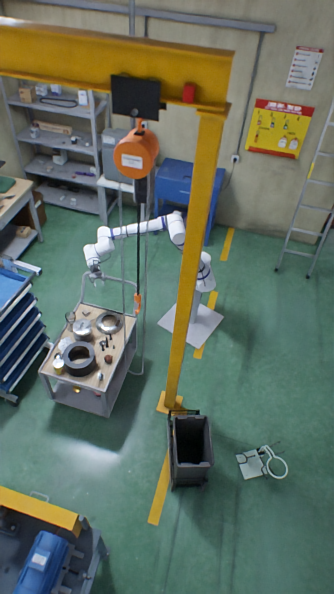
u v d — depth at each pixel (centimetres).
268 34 345.2
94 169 481.9
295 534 276.1
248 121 405.7
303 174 430.5
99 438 315.5
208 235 469.7
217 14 345.3
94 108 400.0
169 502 286.1
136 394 343.4
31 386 343.8
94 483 292.4
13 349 293.4
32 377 349.9
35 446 308.8
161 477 297.5
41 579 178.5
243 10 337.7
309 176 390.7
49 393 309.1
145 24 365.6
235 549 268.2
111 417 328.0
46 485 289.9
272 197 462.4
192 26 357.7
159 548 266.5
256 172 445.0
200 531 274.5
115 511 280.4
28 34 142.6
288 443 320.2
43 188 532.1
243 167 445.1
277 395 349.3
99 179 449.2
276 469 305.7
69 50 142.6
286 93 375.9
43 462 300.9
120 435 318.0
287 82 368.4
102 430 320.1
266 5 330.6
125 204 536.0
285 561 264.9
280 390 352.9
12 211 392.8
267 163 433.3
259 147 421.3
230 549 268.1
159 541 269.2
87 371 281.9
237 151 431.1
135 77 142.8
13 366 302.1
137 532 272.2
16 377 313.4
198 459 297.6
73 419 325.3
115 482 293.6
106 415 307.9
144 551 264.9
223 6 339.8
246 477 299.9
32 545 204.4
